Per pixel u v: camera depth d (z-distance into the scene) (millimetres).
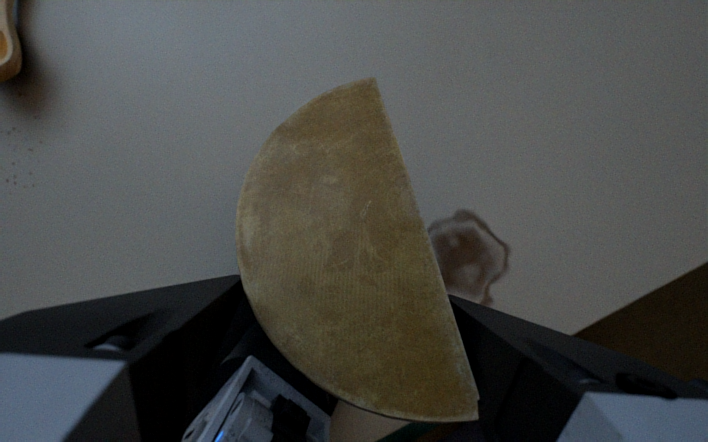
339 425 303
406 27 275
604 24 278
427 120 282
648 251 296
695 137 288
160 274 288
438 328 92
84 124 276
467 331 94
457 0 274
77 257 285
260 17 272
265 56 274
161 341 55
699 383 63
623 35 280
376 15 274
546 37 278
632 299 299
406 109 281
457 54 278
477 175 287
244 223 110
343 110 130
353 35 275
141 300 74
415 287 97
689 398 56
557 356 71
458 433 578
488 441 77
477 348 87
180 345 63
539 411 62
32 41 269
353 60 276
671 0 278
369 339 91
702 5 279
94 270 286
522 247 293
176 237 285
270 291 99
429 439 1098
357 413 302
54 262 285
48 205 280
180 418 69
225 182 282
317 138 124
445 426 1095
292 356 91
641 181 290
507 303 297
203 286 91
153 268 287
